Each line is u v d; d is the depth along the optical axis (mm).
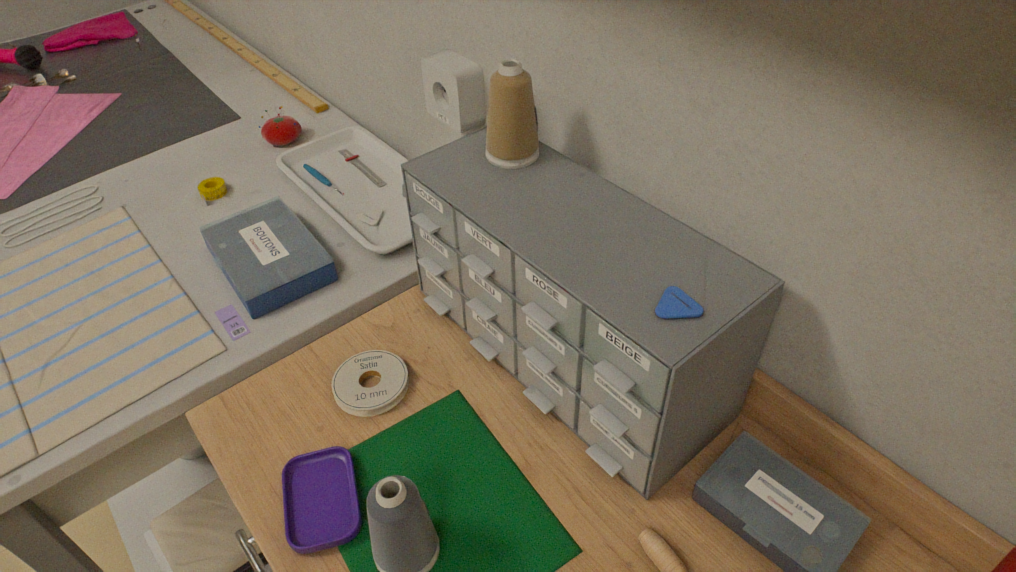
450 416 765
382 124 1245
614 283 620
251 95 1399
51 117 1371
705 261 639
